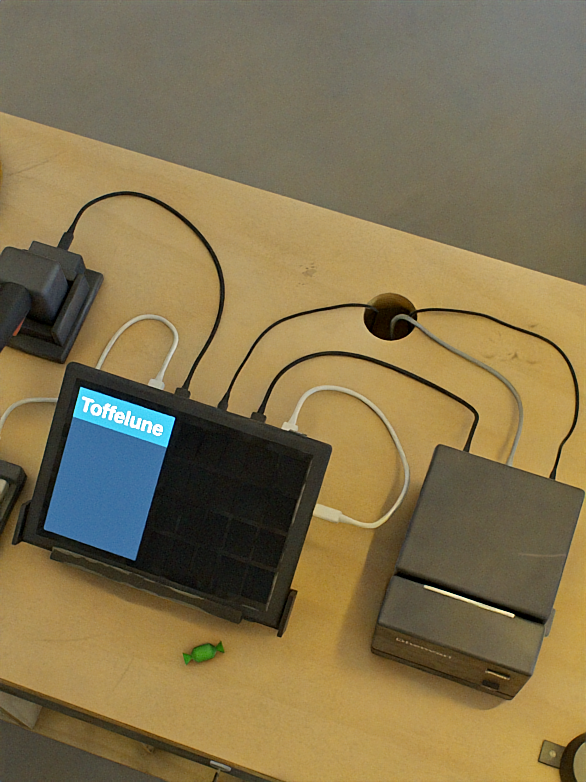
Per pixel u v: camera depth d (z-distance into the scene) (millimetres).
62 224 1478
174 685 1275
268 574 1243
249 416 1385
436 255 1458
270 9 2760
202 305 1437
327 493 1350
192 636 1294
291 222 1476
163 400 1240
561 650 1284
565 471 1357
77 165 1509
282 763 1245
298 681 1275
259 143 2630
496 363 1405
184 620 1300
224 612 1254
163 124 2650
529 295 1437
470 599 1182
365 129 2640
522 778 1238
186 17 2754
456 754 1247
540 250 2527
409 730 1256
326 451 1218
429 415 1383
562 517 1193
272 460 1227
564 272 2508
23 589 1314
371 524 1228
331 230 1472
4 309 1311
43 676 1280
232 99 2672
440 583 1172
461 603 1168
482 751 1248
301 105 2664
